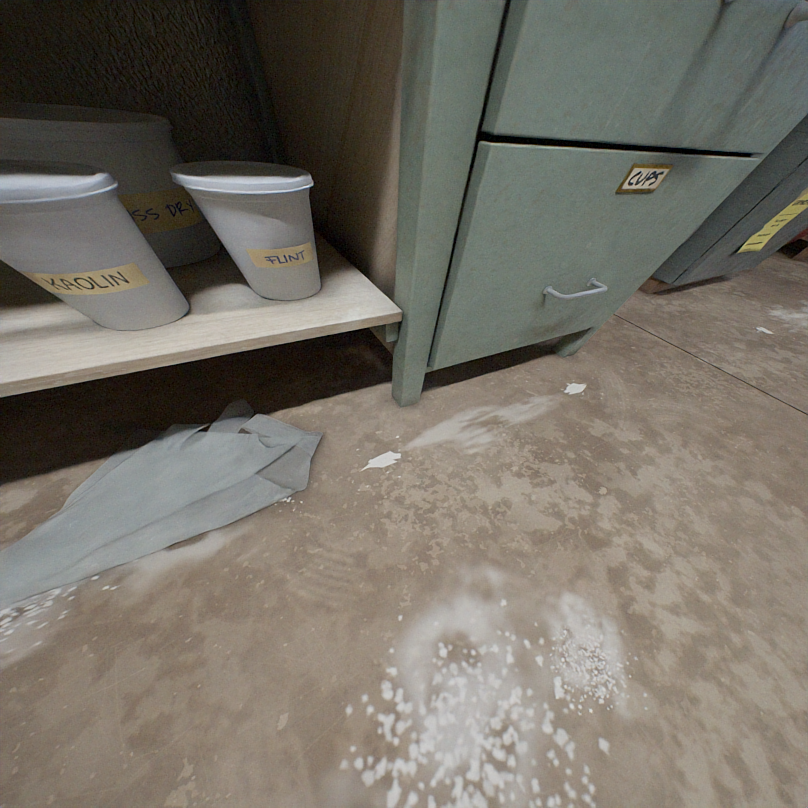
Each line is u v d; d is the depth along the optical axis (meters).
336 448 0.510
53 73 0.409
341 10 0.242
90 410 0.525
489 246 0.293
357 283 0.402
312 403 0.578
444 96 0.184
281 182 0.242
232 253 0.301
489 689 0.313
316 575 0.374
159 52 0.429
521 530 0.435
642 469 0.530
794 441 0.610
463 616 0.356
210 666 0.309
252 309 0.335
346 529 0.416
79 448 0.471
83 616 0.329
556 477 0.504
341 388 0.613
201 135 0.518
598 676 0.328
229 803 0.251
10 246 0.200
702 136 0.286
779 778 0.286
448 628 0.347
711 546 0.441
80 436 0.487
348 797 0.258
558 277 0.395
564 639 0.348
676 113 0.251
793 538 0.460
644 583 0.398
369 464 0.492
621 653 0.344
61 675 0.296
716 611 0.381
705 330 0.920
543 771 0.277
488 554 0.408
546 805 0.264
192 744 0.272
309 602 0.354
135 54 0.423
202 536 0.395
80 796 0.248
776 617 0.382
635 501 0.483
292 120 0.446
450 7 0.153
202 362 0.635
